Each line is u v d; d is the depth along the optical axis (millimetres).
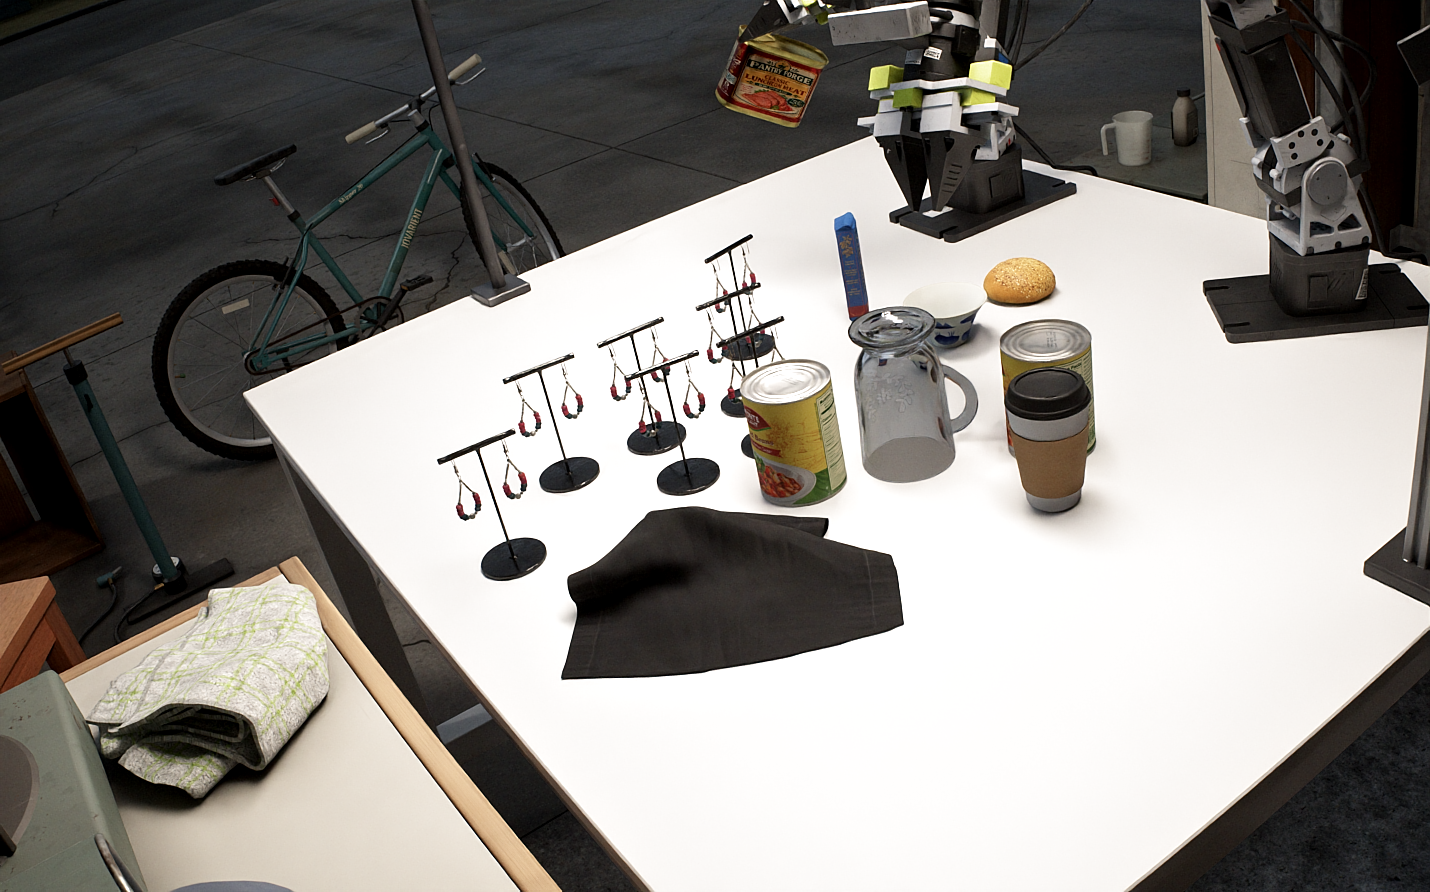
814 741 834
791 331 1368
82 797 739
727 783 815
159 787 856
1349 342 1135
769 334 1372
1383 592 840
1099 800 741
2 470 3053
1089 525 976
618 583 983
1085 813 735
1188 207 1474
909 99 1010
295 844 786
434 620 1032
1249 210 2332
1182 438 1053
